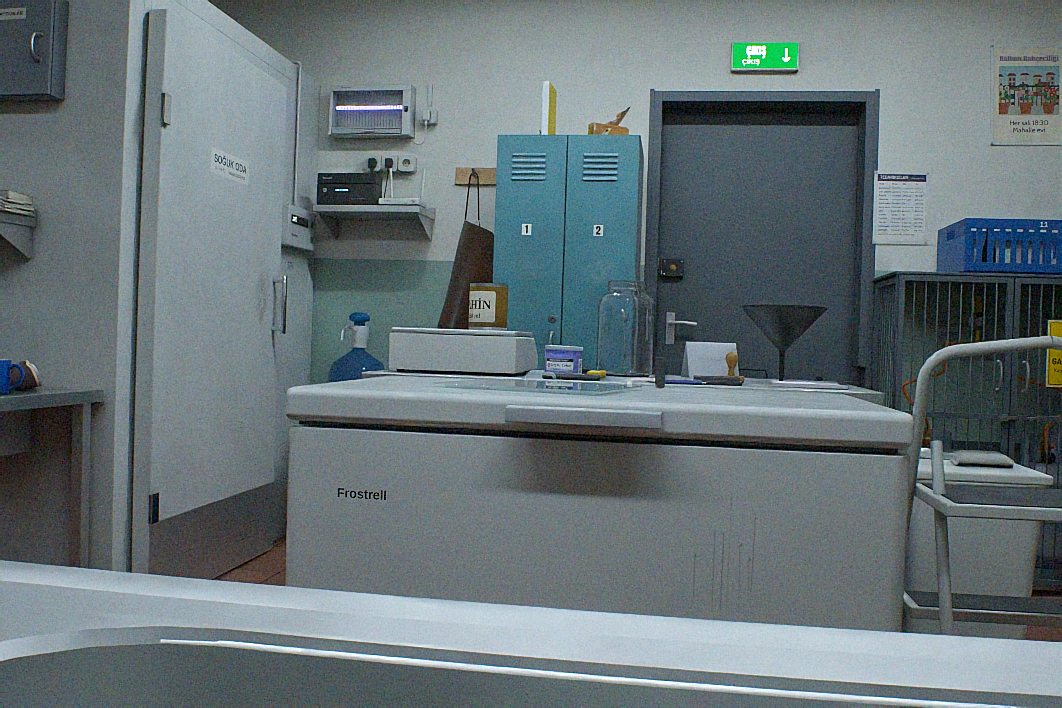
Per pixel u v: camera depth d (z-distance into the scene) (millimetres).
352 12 4439
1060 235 3564
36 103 2928
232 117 3430
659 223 4352
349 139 4444
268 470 3856
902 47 4053
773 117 4292
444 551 1485
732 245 4324
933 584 2027
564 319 3836
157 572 3022
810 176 4268
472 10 4349
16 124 2940
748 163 4311
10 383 2528
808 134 4268
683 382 2118
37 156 2928
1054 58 3949
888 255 4068
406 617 227
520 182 3861
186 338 3164
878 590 1383
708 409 1418
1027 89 3967
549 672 200
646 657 204
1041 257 3969
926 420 3839
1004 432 3558
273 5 4501
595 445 1447
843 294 4249
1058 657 206
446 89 4370
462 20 4357
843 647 212
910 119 4050
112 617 217
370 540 1504
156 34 2959
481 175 4329
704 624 224
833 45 4099
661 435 1430
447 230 4373
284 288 3824
